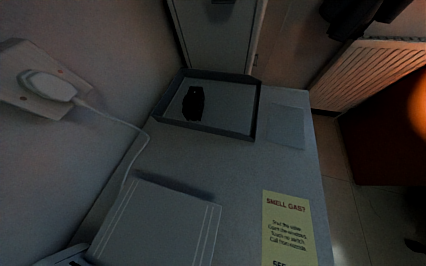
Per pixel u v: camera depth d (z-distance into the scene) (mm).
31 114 181
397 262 695
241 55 421
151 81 398
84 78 232
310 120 348
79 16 209
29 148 185
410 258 699
